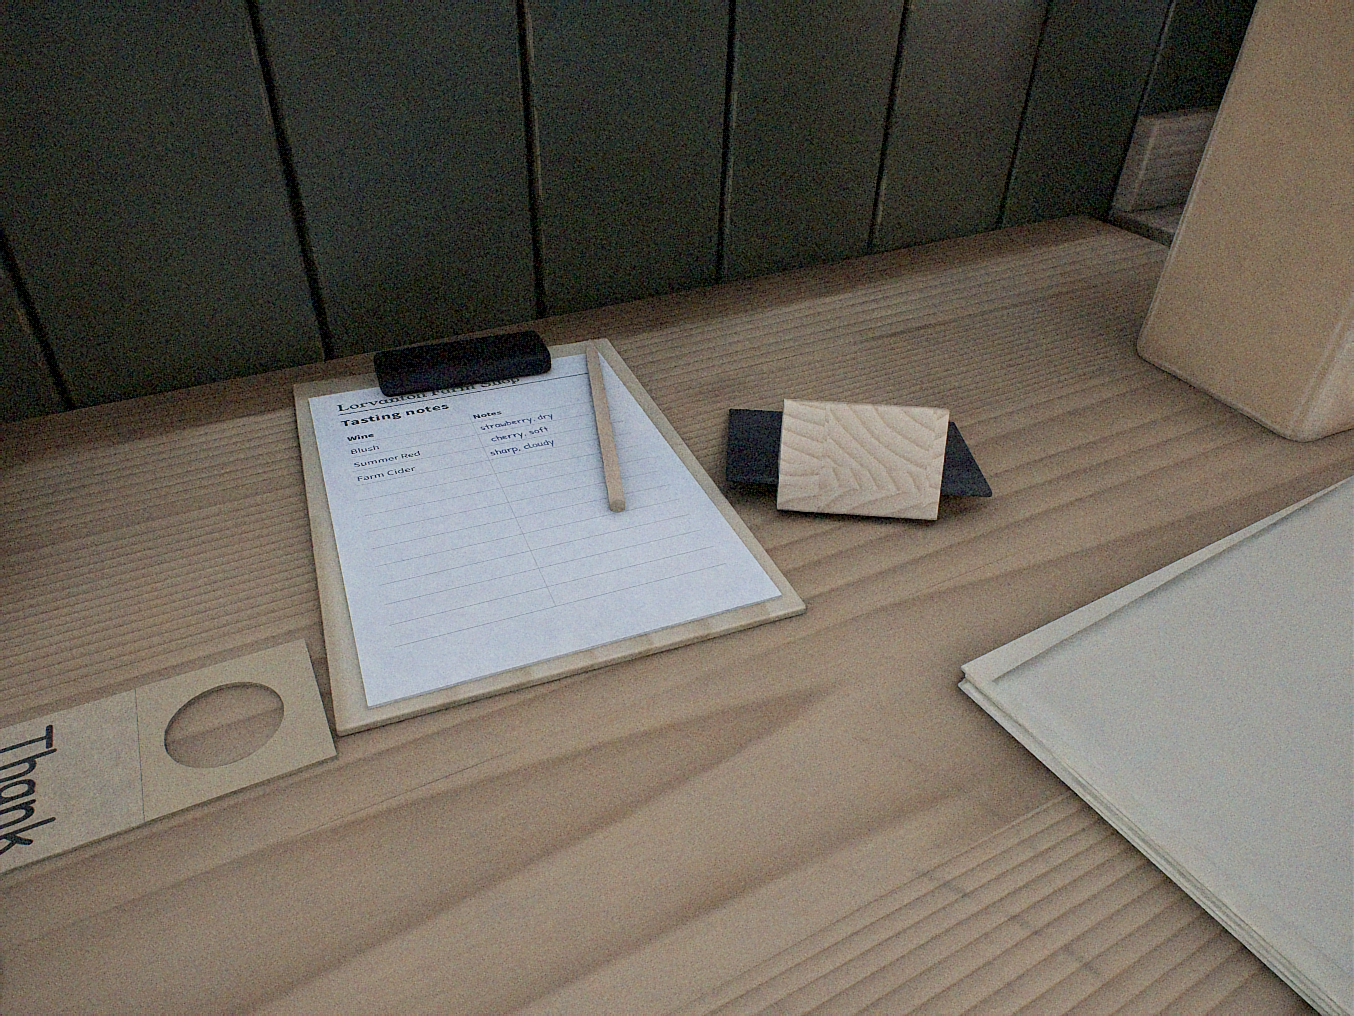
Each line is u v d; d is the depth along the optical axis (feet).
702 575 1.141
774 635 1.083
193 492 1.281
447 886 0.815
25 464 1.325
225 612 1.089
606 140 1.656
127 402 1.473
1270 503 1.331
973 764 0.939
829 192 1.958
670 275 1.874
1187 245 1.559
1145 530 1.270
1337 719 0.956
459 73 1.476
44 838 0.836
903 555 1.211
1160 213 2.384
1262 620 1.077
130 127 1.303
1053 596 1.153
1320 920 0.776
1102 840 0.871
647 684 1.015
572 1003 0.737
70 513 1.235
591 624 1.065
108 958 0.755
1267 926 0.771
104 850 0.834
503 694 0.998
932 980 0.759
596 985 0.749
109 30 1.235
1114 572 1.195
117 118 1.290
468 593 1.102
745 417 1.455
